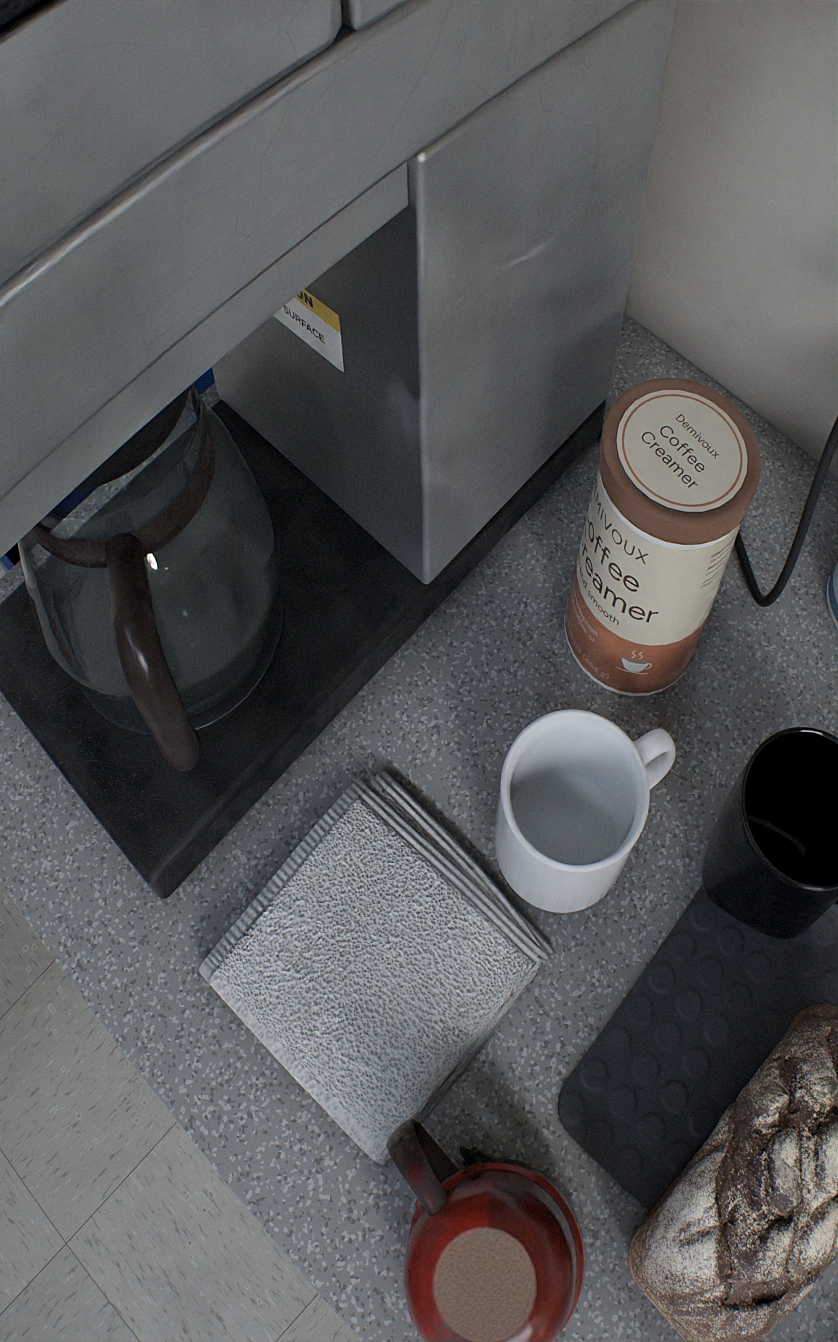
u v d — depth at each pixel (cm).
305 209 34.1
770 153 59.0
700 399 53.3
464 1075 55.5
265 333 57.6
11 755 64.4
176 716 47.4
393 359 48.6
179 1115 54.8
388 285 44.8
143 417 35.0
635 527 52.1
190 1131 54.4
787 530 70.0
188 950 58.9
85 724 59.6
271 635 61.4
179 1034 56.8
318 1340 126.5
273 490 66.3
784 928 54.2
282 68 29.2
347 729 64.6
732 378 74.5
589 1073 55.0
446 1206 44.9
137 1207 134.3
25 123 23.5
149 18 24.4
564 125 43.8
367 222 38.4
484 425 55.8
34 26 21.9
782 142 57.7
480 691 65.4
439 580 63.7
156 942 59.1
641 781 53.1
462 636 67.1
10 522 32.6
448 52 34.7
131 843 56.5
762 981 56.7
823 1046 45.8
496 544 68.1
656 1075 54.8
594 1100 54.4
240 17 26.7
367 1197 52.8
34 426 30.1
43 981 148.4
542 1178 50.1
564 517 70.8
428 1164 46.1
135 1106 140.4
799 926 53.4
